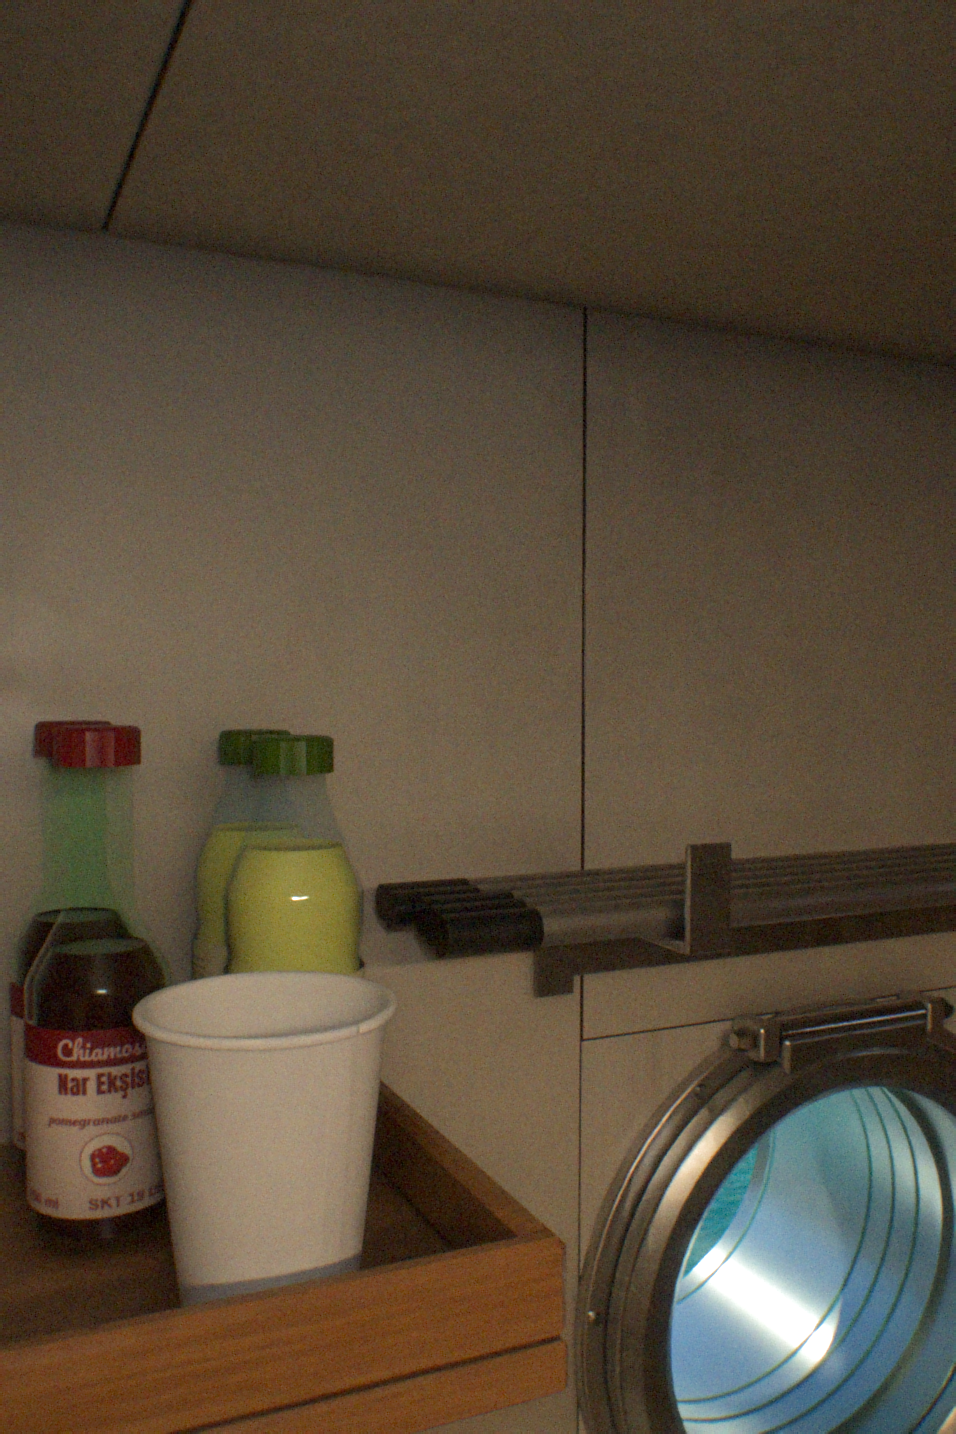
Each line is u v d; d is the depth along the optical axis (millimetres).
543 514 670
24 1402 319
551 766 677
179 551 586
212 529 593
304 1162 381
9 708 556
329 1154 386
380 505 630
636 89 424
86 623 569
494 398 655
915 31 384
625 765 698
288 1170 379
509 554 662
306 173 495
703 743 721
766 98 430
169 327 581
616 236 565
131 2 369
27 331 554
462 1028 659
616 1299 684
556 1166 687
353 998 443
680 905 554
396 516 634
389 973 640
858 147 469
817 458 751
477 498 653
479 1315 377
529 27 384
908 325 702
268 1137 376
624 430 691
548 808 678
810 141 464
